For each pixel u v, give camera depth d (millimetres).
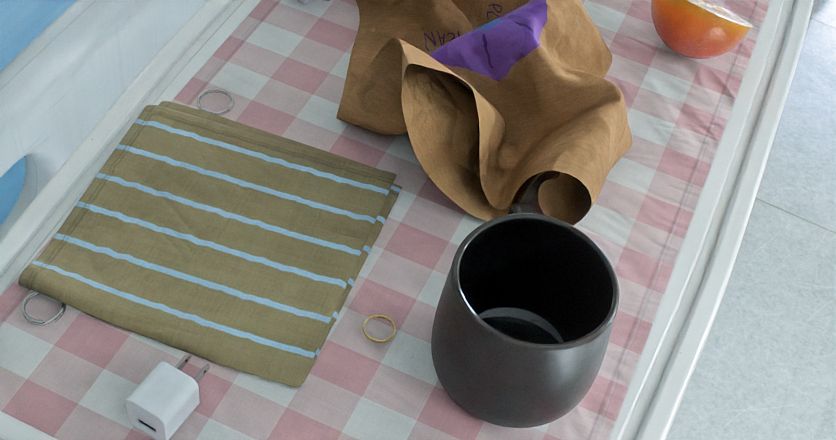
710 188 795
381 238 733
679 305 726
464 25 840
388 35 857
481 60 785
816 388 1817
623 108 750
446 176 744
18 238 700
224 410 639
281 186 746
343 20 868
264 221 726
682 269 744
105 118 774
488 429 649
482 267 662
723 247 757
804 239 2027
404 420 648
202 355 657
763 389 1805
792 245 2014
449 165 747
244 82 813
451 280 604
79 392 636
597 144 723
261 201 736
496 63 781
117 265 691
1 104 774
